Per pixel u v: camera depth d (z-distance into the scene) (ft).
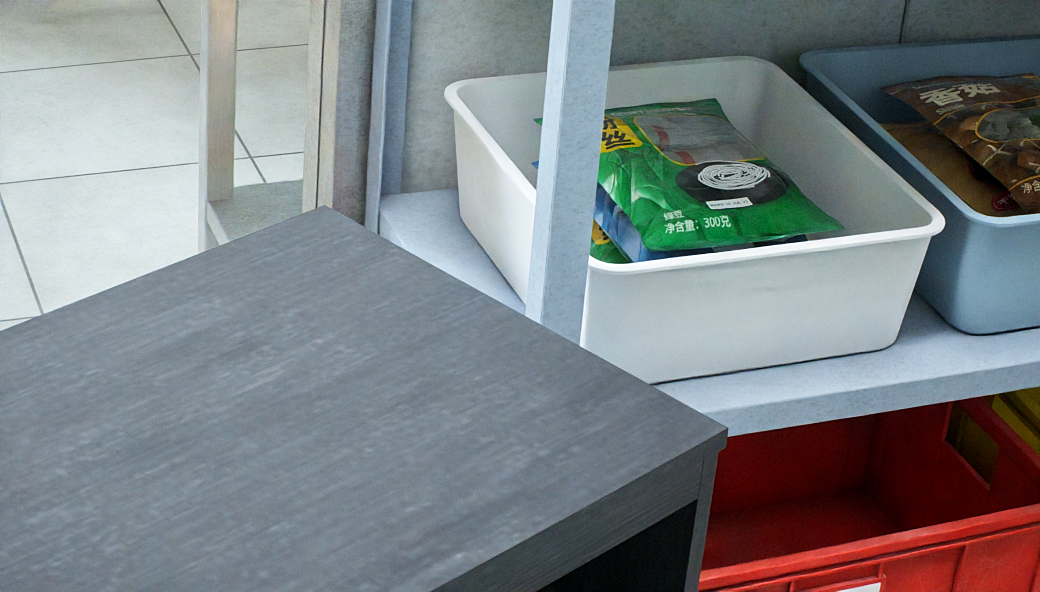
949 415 7.803
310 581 4.250
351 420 4.746
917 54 7.488
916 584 7.014
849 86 7.442
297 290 5.202
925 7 7.645
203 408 4.740
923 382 6.436
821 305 6.339
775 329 6.327
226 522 4.393
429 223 7.020
